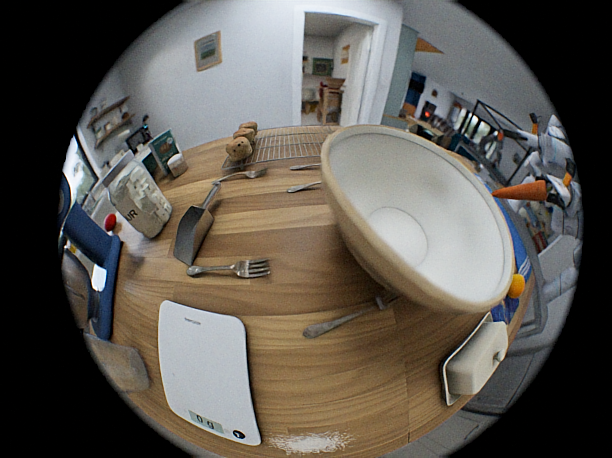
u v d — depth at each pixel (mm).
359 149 210
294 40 669
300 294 186
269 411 81
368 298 186
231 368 103
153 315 118
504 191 219
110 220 162
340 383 117
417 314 169
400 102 1368
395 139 219
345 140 183
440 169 214
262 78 1002
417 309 174
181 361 85
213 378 87
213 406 56
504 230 100
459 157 623
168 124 967
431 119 3343
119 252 146
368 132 203
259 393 98
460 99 3389
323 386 114
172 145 292
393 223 250
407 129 3809
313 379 120
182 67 470
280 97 1248
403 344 145
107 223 147
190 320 126
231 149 286
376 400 96
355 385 114
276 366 126
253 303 172
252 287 184
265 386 106
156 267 169
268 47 694
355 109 1606
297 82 1116
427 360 123
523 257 215
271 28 490
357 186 238
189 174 331
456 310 57
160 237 206
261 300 176
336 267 211
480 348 80
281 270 203
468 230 173
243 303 170
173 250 196
